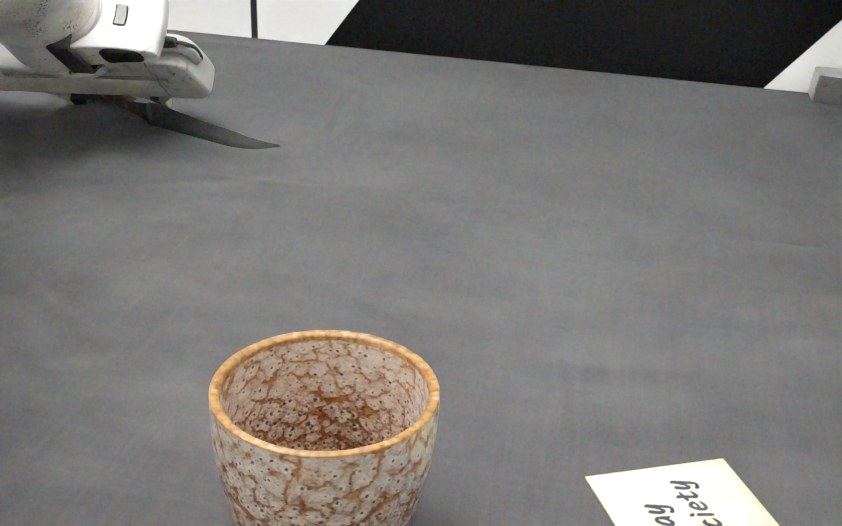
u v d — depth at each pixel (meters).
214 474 0.469
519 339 0.592
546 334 0.599
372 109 0.965
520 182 0.815
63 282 0.628
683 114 0.999
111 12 0.754
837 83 1.041
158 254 0.669
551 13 1.097
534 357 0.575
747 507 0.464
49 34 0.721
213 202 0.750
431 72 1.089
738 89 1.088
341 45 1.167
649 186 0.821
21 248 0.667
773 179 0.849
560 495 0.467
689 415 0.531
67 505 0.445
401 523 0.392
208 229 0.707
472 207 0.765
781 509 0.466
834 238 0.745
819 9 1.038
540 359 0.574
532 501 0.463
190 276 0.643
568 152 0.884
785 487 0.481
